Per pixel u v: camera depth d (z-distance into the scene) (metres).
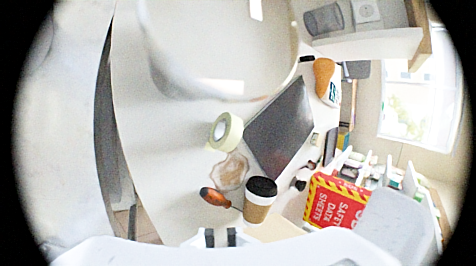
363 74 1.126
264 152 0.276
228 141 0.171
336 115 0.533
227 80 0.059
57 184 0.135
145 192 0.166
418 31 0.105
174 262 0.055
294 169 0.386
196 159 0.206
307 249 0.066
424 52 0.128
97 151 0.205
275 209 0.377
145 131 0.155
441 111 0.818
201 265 0.056
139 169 0.157
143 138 0.155
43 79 0.093
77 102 0.152
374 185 1.307
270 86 0.075
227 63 0.057
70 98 0.141
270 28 0.066
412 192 0.735
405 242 0.054
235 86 0.062
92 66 0.155
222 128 0.205
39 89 0.092
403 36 0.137
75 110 0.152
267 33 0.066
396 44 0.176
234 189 0.264
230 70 0.059
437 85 0.834
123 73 0.123
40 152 0.108
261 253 0.068
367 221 0.093
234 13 0.052
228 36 0.054
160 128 0.166
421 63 0.175
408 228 0.057
